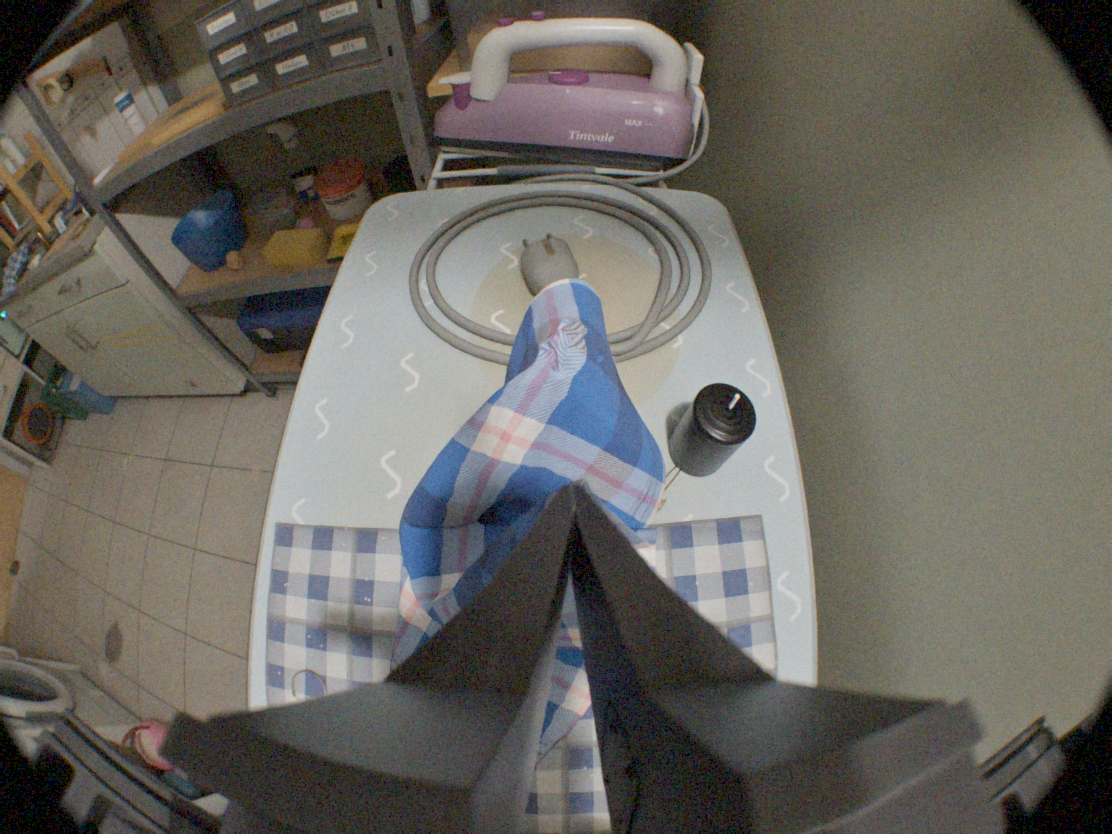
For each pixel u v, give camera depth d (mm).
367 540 223
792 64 244
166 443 1220
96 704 614
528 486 192
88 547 1010
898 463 196
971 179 111
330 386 271
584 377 157
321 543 222
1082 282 59
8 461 966
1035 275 86
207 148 773
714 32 384
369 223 346
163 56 459
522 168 388
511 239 326
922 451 175
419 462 246
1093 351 59
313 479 242
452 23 549
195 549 1050
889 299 200
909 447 186
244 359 1188
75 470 1163
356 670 191
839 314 258
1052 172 59
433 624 196
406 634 191
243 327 1056
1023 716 60
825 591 258
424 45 454
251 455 1195
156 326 814
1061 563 69
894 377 201
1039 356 90
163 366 1003
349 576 215
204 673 871
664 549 218
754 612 200
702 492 234
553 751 173
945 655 126
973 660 105
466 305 297
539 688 53
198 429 1242
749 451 244
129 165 434
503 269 311
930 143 132
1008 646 86
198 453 1200
